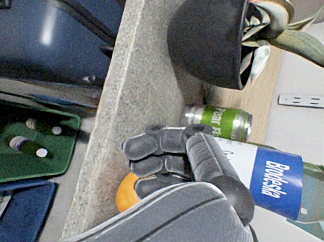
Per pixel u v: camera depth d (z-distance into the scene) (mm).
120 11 503
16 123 917
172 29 254
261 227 492
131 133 239
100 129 212
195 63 239
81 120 912
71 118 888
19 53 386
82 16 409
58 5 376
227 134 318
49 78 525
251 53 240
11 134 909
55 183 913
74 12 394
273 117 522
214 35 203
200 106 355
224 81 236
